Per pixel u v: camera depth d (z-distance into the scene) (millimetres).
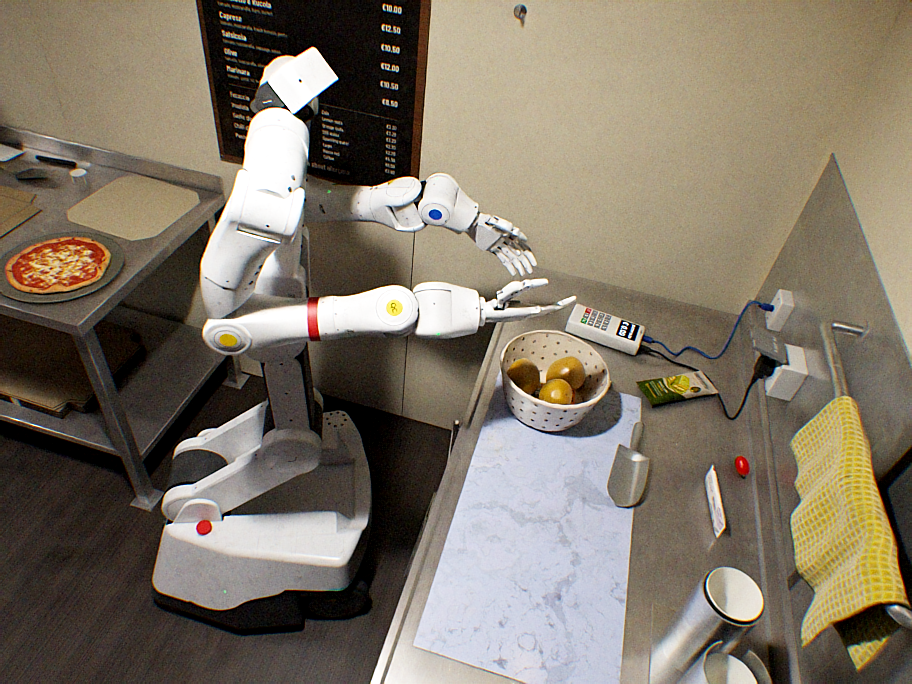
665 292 1912
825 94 1467
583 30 1518
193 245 2313
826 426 1013
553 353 1545
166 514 1778
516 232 1371
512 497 1311
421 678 1045
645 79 1550
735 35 1441
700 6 1423
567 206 1819
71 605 1946
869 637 818
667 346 1705
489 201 1876
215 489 1726
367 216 1431
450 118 1746
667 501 1344
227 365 2584
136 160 2112
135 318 2547
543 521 1277
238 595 1806
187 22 1774
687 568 1235
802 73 1453
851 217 1297
